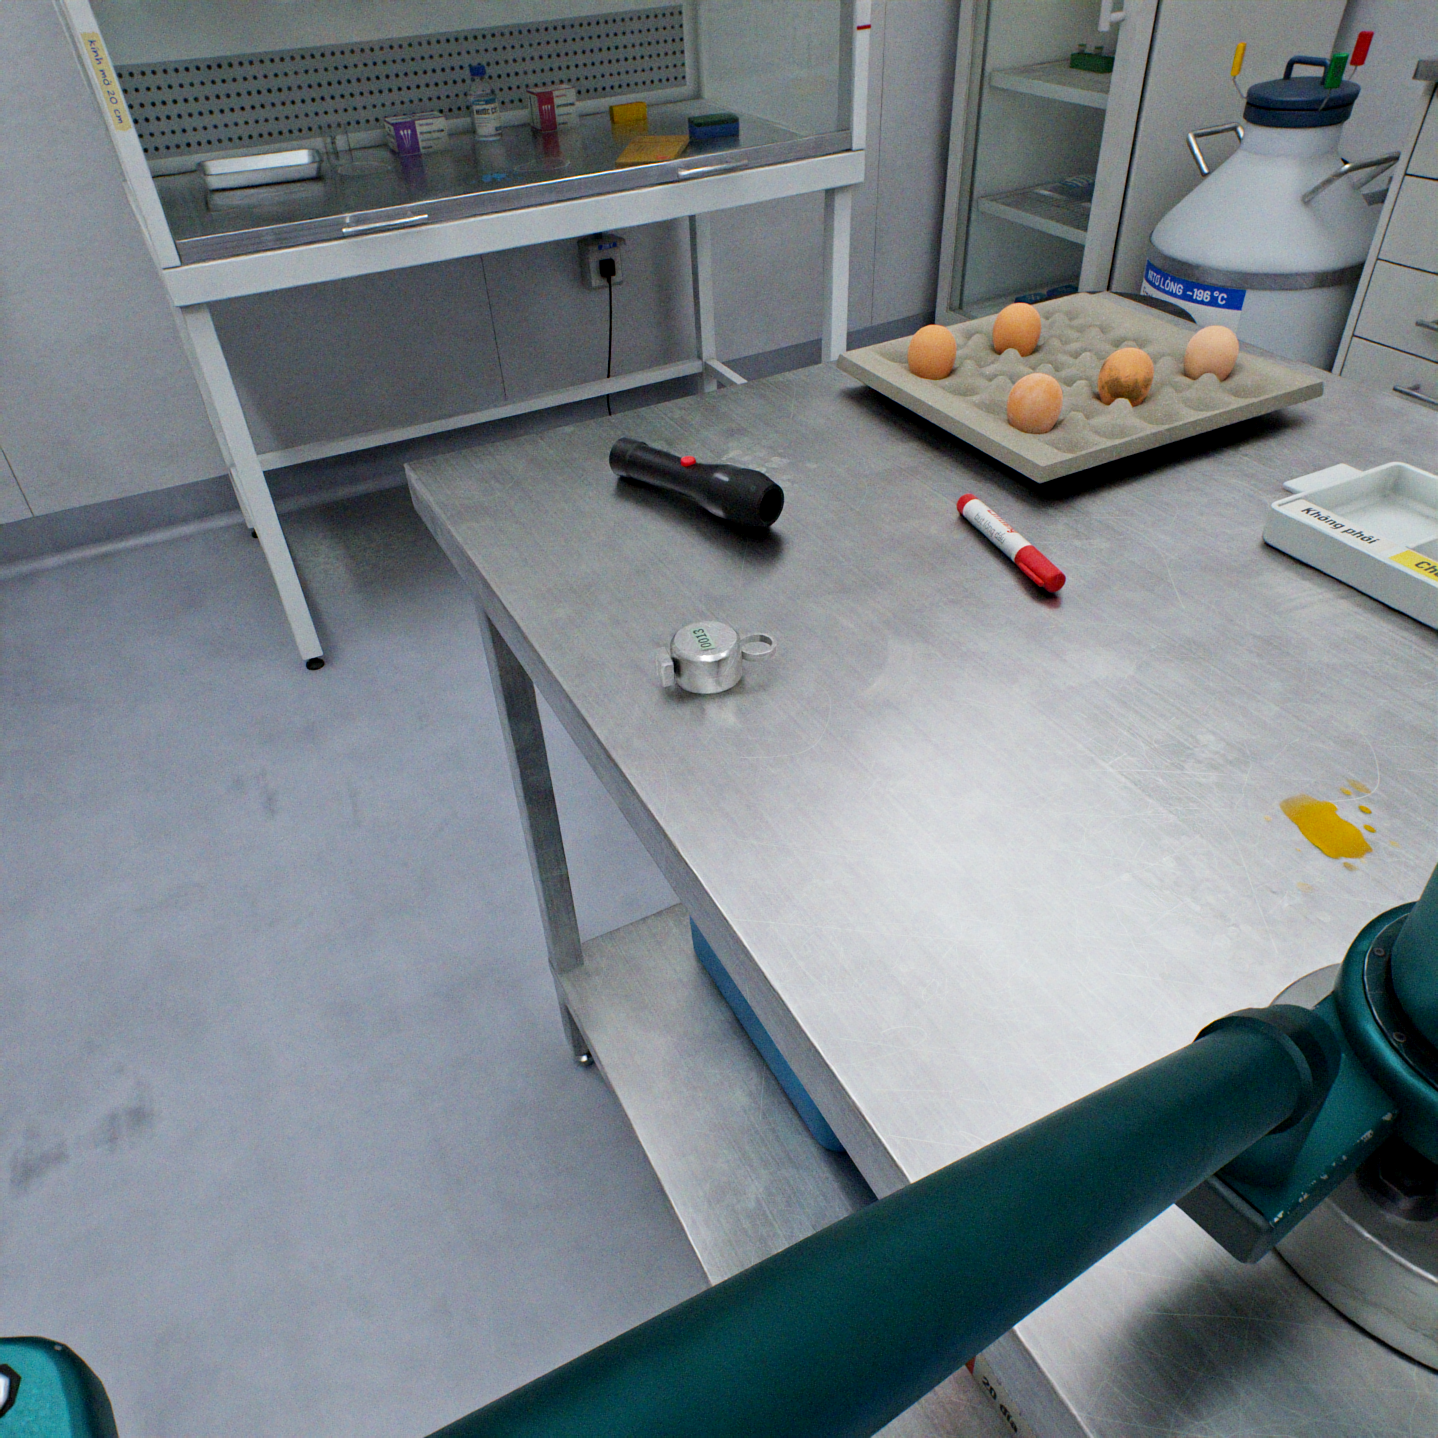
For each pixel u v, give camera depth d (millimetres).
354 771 2058
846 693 709
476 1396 1225
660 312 3079
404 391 2881
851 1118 491
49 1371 97
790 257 3169
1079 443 935
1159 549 828
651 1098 1266
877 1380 153
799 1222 1148
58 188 2345
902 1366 158
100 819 1988
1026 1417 423
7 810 2019
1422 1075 367
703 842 609
